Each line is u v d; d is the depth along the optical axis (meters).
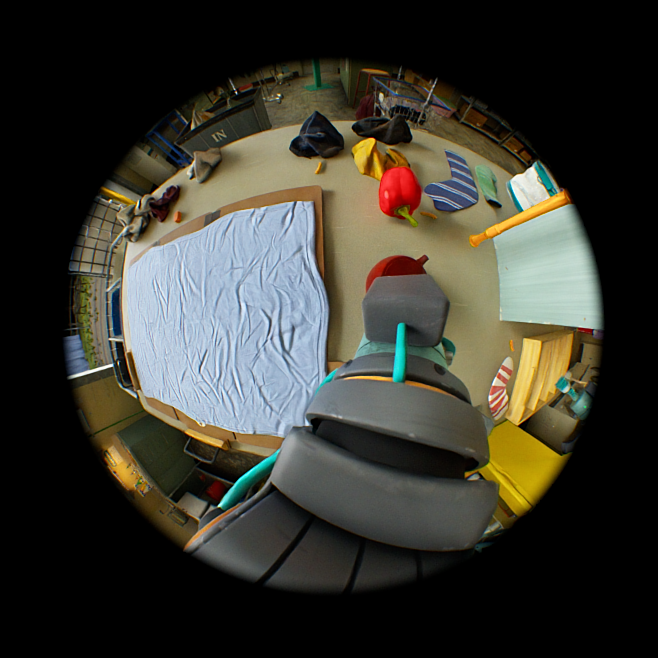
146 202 0.166
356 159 0.179
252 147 0.192
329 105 0.785
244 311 0.224
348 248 0.217
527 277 0.140
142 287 0.227
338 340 0.233
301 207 0.202
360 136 0.185
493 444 0.753
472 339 0.225
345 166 0.199
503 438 0.711
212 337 0.231
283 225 0.207
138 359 0.253
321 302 0.218
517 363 0.225
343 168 0.199
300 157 0.197
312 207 0.202
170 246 0.212
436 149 0.178
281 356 0.229
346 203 0.208
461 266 0.212
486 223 0.196
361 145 0.164
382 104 0.441
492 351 0.225
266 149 0.194
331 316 0.229
